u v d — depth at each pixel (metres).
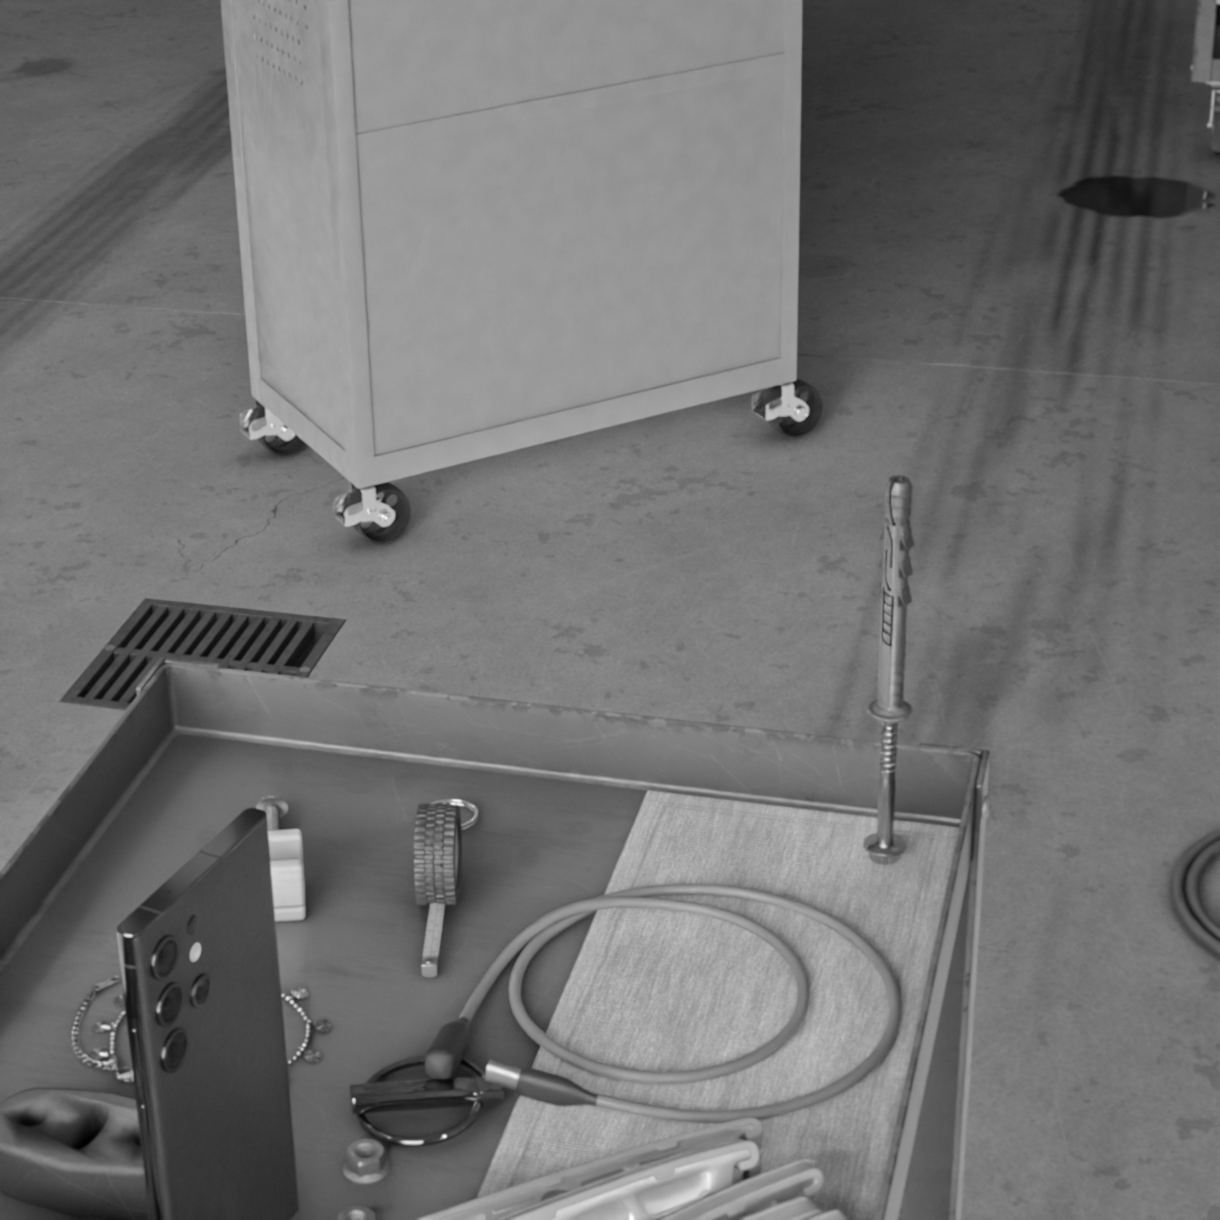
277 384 3.287
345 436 3.106
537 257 3.099
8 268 4.101
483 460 3.355
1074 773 2.602
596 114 3.062
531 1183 0.882
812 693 2.774
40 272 4.076
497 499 3.248
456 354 3.100
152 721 1.194
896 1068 0.962
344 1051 0.993
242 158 3.213
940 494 3.195
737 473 3.280
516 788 1.157
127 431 3.498
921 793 1.112
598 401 3.214
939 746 1.104
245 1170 0.872
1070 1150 2.089
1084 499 3.162
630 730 1.143
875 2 5.267
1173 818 2.518
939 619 2.907
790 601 2.965
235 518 3.238
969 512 3.146
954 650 2.842
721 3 3.080
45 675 2.898
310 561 3.120
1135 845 2.480
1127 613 2.896
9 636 2.986
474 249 3.058
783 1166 0.879
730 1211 0.862
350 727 1.188
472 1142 0.941
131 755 1.173
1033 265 3.885
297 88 3.002
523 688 2.817
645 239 3.157
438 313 3.069
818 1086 0.955
